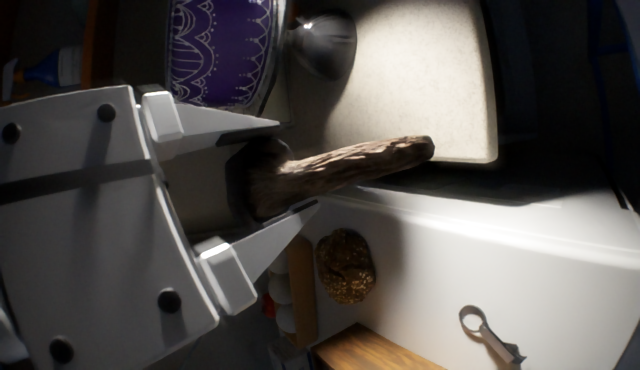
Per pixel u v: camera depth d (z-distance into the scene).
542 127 0.795
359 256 0.316
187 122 0.087
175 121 0.081
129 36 0.507
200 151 0.656
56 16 0.367
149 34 0.538
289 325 0.453
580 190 0.259
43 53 0.367
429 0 0.253
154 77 0.564
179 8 0.193
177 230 0.071
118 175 0.053
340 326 0.408
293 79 0.533
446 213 0.262
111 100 0.060
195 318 0.054
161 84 0.577
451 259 0.225
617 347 0.083
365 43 0.352
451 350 0.226
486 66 0.229
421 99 0.295
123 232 0.051
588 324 0.111
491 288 0.190
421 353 0.263
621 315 0.088
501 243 0.182
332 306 0.419
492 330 0.187
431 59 0.272
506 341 0.174
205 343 0.675
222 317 0.709
